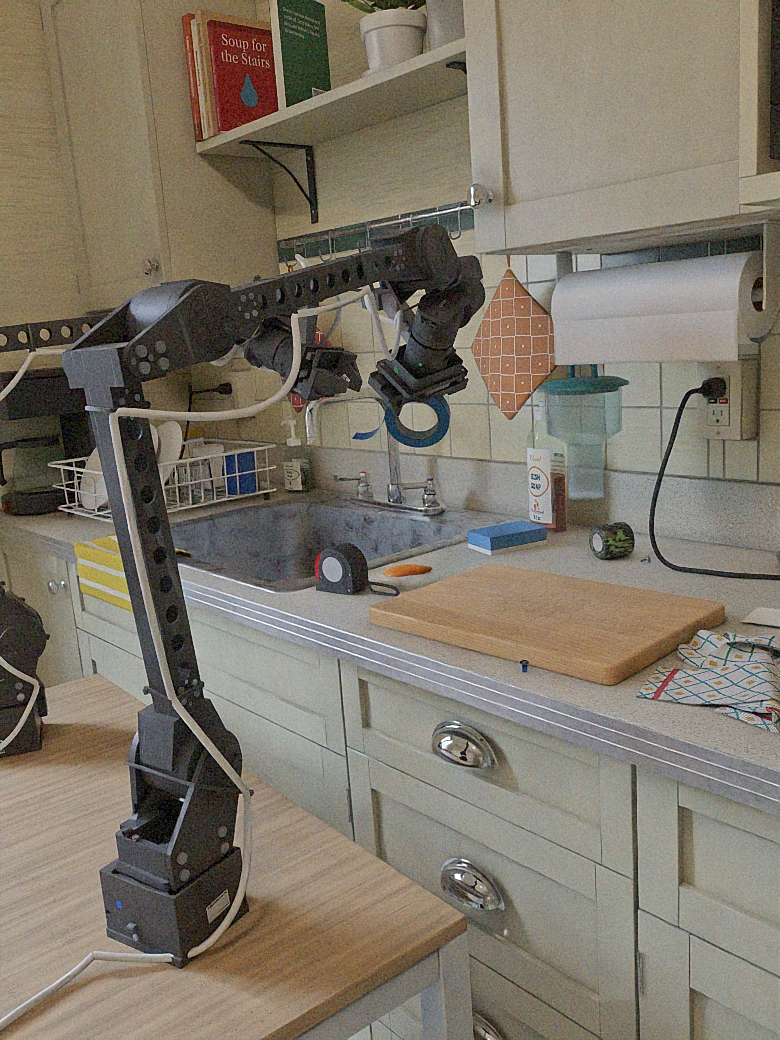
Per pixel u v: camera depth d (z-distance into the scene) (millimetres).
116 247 2133
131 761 831
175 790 810
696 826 841
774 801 733
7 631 1202
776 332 1300
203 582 1420
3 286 2211
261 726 1405
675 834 851
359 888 878
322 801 1327
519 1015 1071
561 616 1066
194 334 759
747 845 804
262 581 1387
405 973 788
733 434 1332
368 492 1931
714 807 813
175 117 1951
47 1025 729
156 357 728
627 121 1092
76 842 997
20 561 2140
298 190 2061
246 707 1430
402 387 1163
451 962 820
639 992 918
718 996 849
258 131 1814
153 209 1956
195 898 793
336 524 1948
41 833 1021
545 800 982
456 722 1053
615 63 1090
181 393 2554
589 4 1101
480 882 1063
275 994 745
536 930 1032
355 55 1842
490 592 1181
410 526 1770
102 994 760
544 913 1017
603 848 922
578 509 1608
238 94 1889
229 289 822
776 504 1333
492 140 1239
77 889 910
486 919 1095
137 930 806
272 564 2010
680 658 963
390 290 1123
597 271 1255
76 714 1348
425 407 1873
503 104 1224
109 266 2178
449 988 822
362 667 1176
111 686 1449
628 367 1493
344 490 2109
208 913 808
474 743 1024
